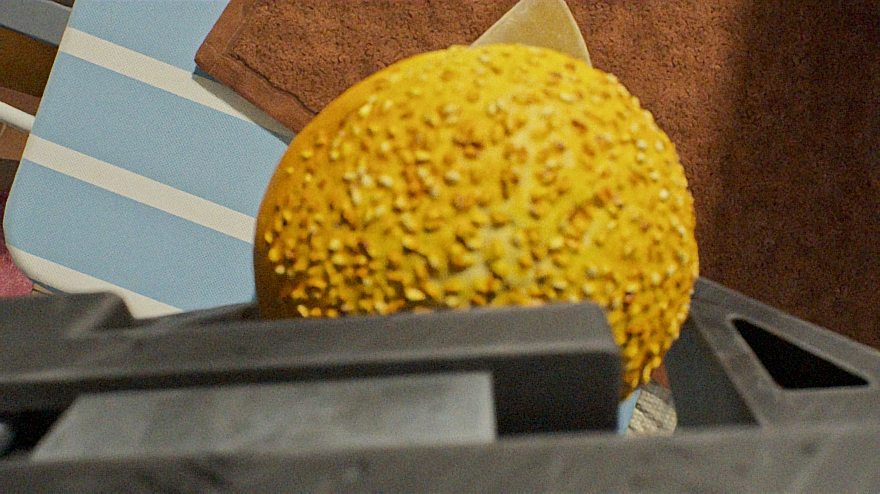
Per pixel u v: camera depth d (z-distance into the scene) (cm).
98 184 22.8
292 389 5.4
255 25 22.2
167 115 22.7
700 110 22.4
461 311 5.7
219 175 22.8
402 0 22.1
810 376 8.5
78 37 22.6
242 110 22.7
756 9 22.2
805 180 22.5
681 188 8.6
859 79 22.3
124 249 23.0
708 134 22.4
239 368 5.4
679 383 10.3
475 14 22.2
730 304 9.6
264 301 9.3
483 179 7.3
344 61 22.2
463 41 22.2
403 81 8.0
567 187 7.2
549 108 7.5
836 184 22.5
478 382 5.2
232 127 22.8
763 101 22.3
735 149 22.4
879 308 22.7
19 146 85.9
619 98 8.1
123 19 22.5
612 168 7.5
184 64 22.6
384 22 22.2
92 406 5.5
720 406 8.5
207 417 5.2
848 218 22.6
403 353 5.3
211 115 22.7
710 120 22.4
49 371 5.6
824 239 22.6
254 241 9.3
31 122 24.8
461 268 7.4
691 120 22.4
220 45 22.2
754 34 22.2
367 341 5.5
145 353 5.7
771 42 22.2
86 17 22.5
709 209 22.5
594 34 22.2
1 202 105.6
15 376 5.6
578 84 7.9
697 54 22.3
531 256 7.4
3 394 5.7
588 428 5.5
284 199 8.5
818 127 22.4
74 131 22.7
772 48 22.2
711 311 9.5
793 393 7.6
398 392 5.2
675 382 10.6
